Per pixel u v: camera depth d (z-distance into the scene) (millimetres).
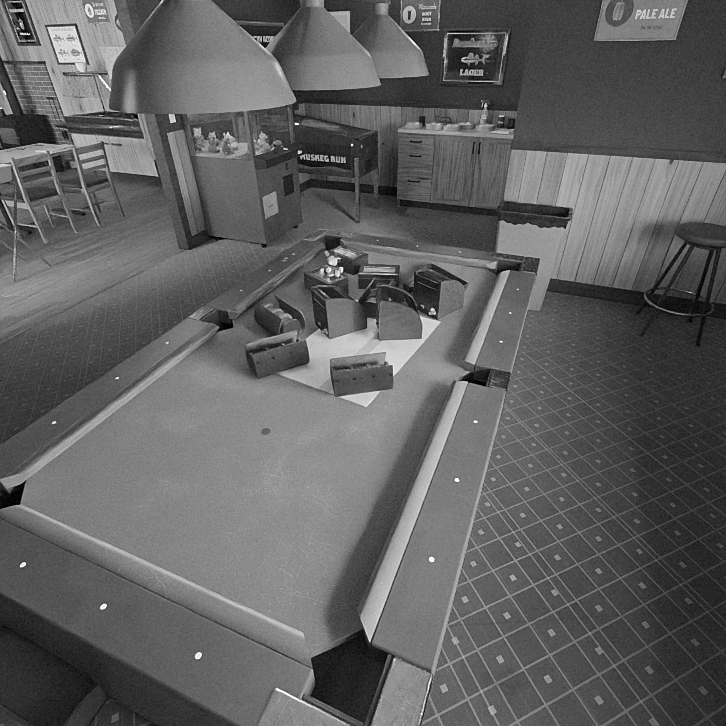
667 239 3333
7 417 2618
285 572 1044
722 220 3144
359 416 1477
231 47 781
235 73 774
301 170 5315
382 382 1532
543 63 3046
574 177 3343
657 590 1768
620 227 3408
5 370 2996
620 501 2110
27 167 7919
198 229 4774
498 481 2211
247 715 790
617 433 2475
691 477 2223
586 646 1607
